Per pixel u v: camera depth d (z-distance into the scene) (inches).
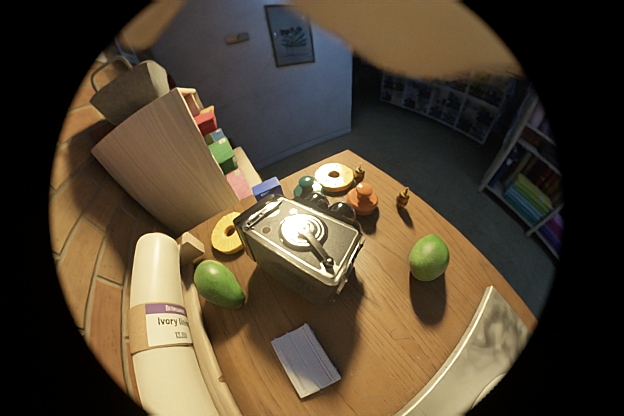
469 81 55.89
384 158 71.99
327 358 5.20
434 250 5.79
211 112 15.10
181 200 14.75
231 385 4.52
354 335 5.96
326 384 4.38
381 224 9.74
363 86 226.69
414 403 2.84
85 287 3.26
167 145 10.57
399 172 64.14
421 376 3.83
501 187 42.66
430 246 6.06
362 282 7.63
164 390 2.05
